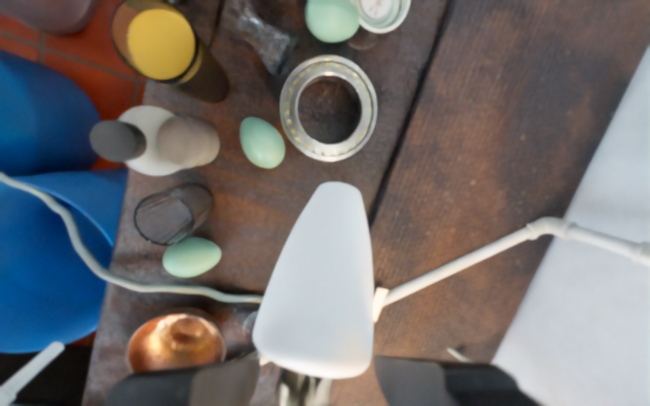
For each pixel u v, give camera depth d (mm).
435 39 383
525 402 77
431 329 488
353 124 388
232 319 423
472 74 388
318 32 316
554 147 448
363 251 161
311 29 319
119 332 391
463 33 371
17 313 682
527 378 489
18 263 753
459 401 78
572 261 473
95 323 668
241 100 351
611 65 432
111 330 388
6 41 849
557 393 440
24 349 614
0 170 622
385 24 352
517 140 430
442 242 447
